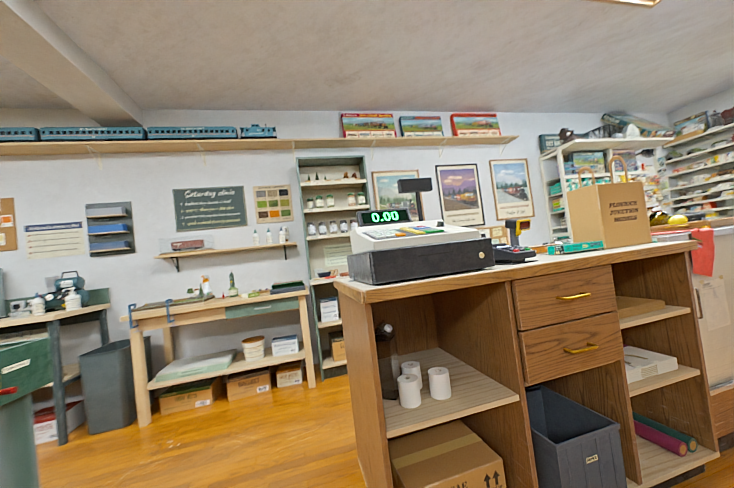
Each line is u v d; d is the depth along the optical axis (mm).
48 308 2248
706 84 3565
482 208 3475
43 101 2396
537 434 963
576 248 1135
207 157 2779
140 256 2594
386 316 1373
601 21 2259
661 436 1136
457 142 3375
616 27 2348
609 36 2448
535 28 2248
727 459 1180
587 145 3420
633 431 996
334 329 2952
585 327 950
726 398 1207
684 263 1115
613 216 1181
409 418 848
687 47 2743
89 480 1534
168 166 2693
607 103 3762
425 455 1009
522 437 911
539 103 3527
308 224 2761
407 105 3188
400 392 920
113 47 1944
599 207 1167
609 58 2767
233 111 2863
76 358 2436
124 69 2153
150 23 1798
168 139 2591
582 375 1148
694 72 3233
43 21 1627
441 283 818
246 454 1592
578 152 3763
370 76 2595
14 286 2364
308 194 2971
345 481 1311
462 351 1209
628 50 2677
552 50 2542
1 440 876
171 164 2700
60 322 2372
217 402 2288
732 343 1266
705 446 1115
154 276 2611
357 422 1200
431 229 986
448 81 2822
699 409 1121
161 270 2627
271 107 2899
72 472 1620
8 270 2361
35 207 2430
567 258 979
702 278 1244
